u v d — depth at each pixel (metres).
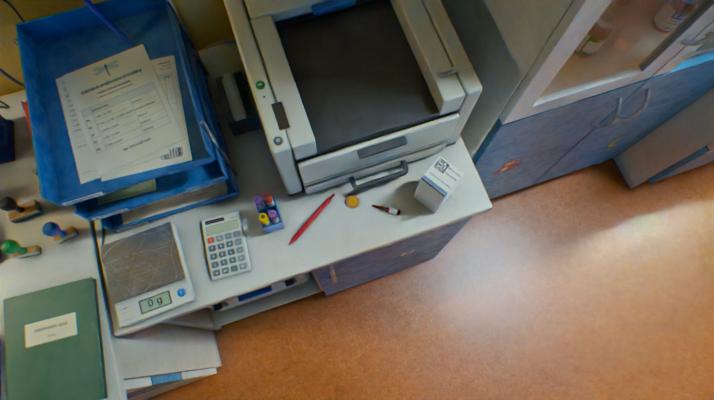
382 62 0.844
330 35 0.860
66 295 0.872
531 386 1.547
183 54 0.802
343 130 0.802
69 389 0.823
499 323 1.607
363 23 0.870
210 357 1.454
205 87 0.972
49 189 0.730
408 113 0.814
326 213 0.949
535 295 1.638
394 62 0.845
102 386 0.825
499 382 1.549
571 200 1.749
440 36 0.816
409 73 0.838
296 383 1.538
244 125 0.969
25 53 0.795
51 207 0.943
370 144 0.813
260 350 1.567
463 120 0.884
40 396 0.819
